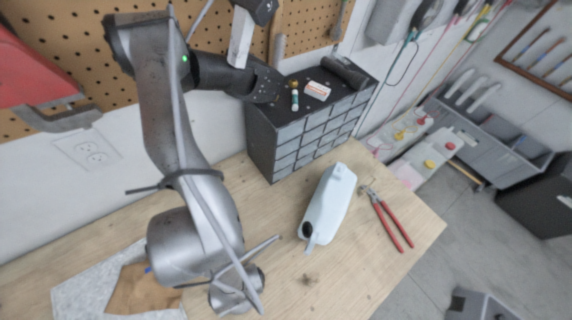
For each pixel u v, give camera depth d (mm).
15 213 463
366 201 756
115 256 567
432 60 1435
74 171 475
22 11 263
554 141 1747
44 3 268
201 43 420
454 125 1941
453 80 2125
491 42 1791
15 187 425
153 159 171
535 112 1762
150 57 211
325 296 576
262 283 476
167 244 172
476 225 1755
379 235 691
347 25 639
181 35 238
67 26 294
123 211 638
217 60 357
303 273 602
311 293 576
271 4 324
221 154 761
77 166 471
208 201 175
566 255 1699
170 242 173
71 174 476
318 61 715
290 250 632
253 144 692
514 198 1762
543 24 1537
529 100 1760
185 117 196
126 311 486
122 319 498
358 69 691
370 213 731
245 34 345
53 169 444
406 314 1339
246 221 665
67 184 487
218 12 398
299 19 519
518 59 1710
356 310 567
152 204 660
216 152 735
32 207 476
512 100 1842
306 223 599
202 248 179
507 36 1703
